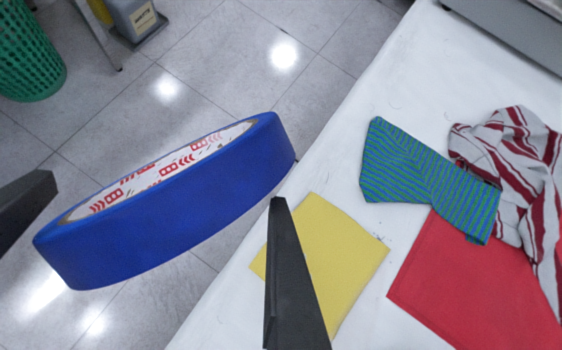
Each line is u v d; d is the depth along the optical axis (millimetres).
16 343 991
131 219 70
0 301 1022
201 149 153
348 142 453
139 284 1101
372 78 500
